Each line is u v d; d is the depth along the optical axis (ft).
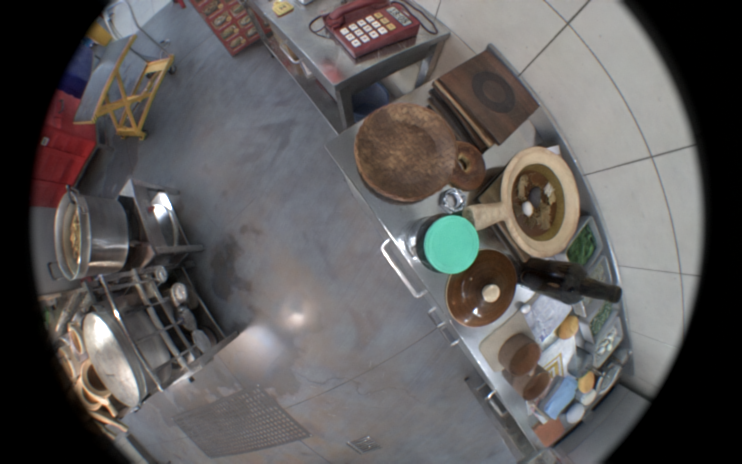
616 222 1.347
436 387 4.460
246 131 4.668
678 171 0.609
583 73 0.973
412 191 1.562
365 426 4.428
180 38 4.830
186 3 4.916
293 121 4.666
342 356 4.503
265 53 4.742
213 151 4.661
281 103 4.684
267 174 4.632
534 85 1.480
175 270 3.883
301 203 4.608
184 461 4.311
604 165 1.246
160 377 2.308
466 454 4.349
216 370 4.488
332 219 4.595
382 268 4.560
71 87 3.139
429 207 1.702
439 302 1.680
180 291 3.316
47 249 1.590
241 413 4.440
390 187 1.568
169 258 3.952
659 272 0.964
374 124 1.594
